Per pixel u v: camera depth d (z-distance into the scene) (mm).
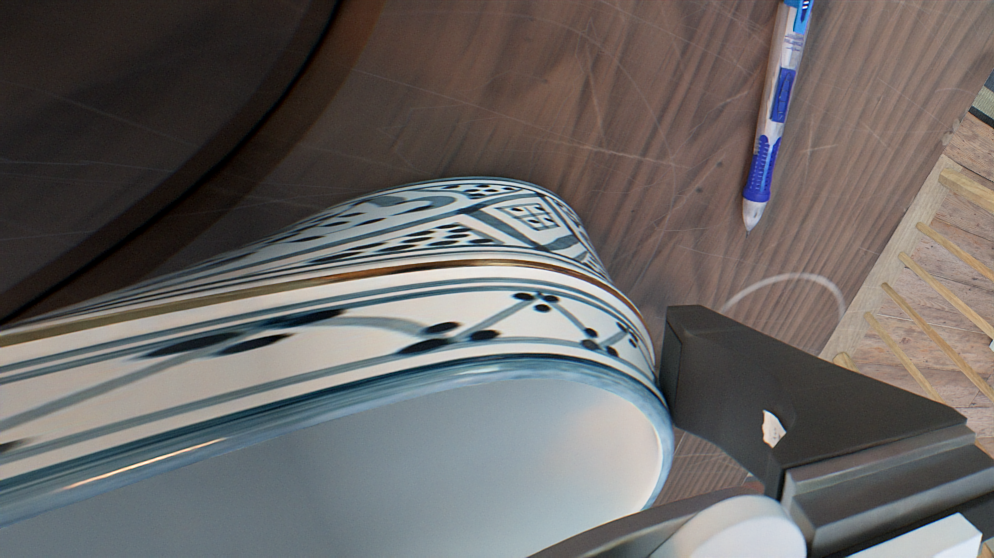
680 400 128
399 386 90
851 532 79
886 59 231
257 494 140
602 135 183
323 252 122
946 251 1465
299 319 101
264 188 157
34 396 94
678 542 52
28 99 146
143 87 147
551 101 170
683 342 128
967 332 1723
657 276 221
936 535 85
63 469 84
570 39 165
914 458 96
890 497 85
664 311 231
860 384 116
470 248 122
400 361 92
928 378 1724
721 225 226
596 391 160
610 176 191
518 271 117
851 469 87
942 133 270
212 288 111
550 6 159
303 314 102
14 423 91
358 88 152
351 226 136
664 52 182
